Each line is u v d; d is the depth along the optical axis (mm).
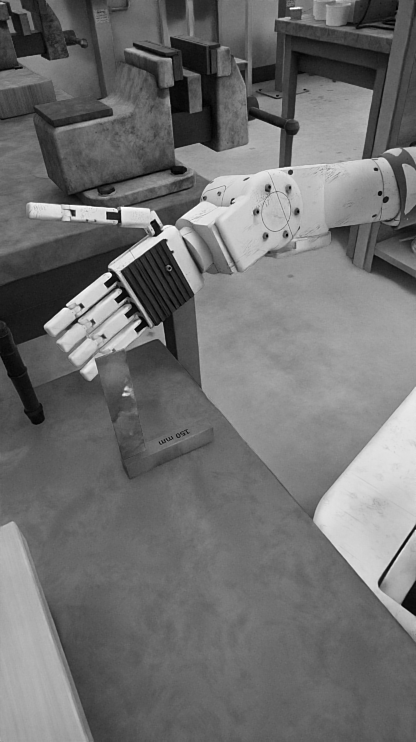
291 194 519
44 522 438
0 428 523
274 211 513
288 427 1503
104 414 531
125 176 638
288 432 1488
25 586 309
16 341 711
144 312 511
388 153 595
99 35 3505
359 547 817
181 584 391
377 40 1653
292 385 1636
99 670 349
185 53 638
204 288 2091
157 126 622
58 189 679
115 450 494
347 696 330
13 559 322
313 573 393
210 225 487
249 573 395
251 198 492
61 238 578
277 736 316
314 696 331
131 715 328
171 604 380
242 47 4362
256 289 2067
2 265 560
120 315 503
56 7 3497
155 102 604
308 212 565
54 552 416
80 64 3781
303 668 344
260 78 4622
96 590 391
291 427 1502
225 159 3198
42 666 275
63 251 589
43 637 286
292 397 1595
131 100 607
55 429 519
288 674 341
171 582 393
